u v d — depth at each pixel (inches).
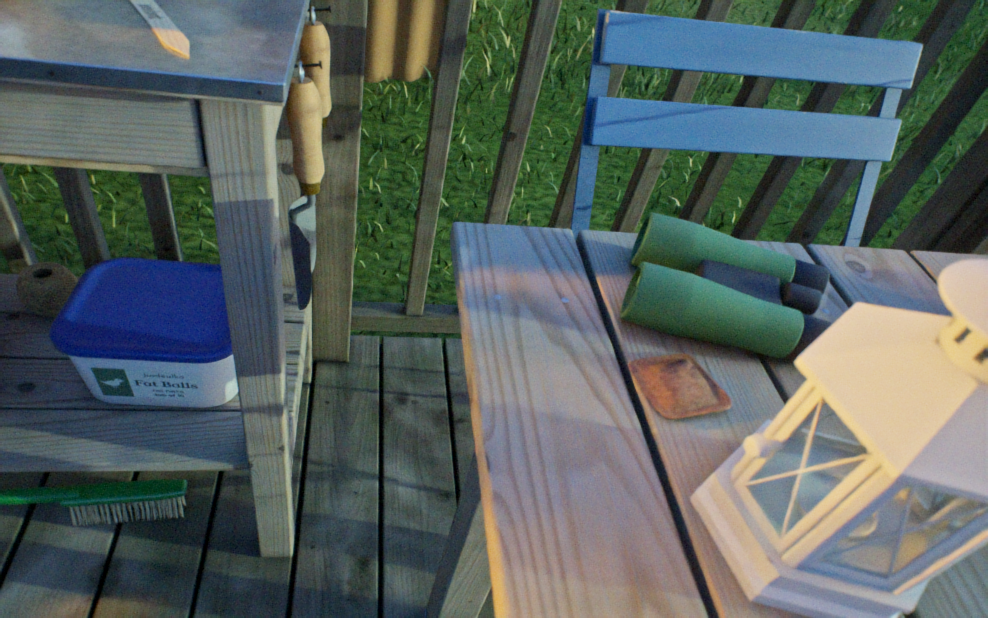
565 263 21.40
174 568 39.88
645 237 20.61
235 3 22.35
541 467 15.37
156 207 42.46
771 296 19.77
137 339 32.42
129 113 19.62
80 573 38.84
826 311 21.60
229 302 25.37
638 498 15.14
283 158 37.33
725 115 32.89
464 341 18.72
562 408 16.80
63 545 39.89
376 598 40.39
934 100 128.03
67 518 41.13
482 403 16.52
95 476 43.47
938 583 14.68
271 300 25.52
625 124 31.95
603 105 31.40
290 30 21.36
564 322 19.26
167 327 33.29
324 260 46.09
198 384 34.08
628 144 32.33
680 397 17.30
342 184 41.75
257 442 32.19
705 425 17.11
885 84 34.20
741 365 19.04
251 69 18.87
